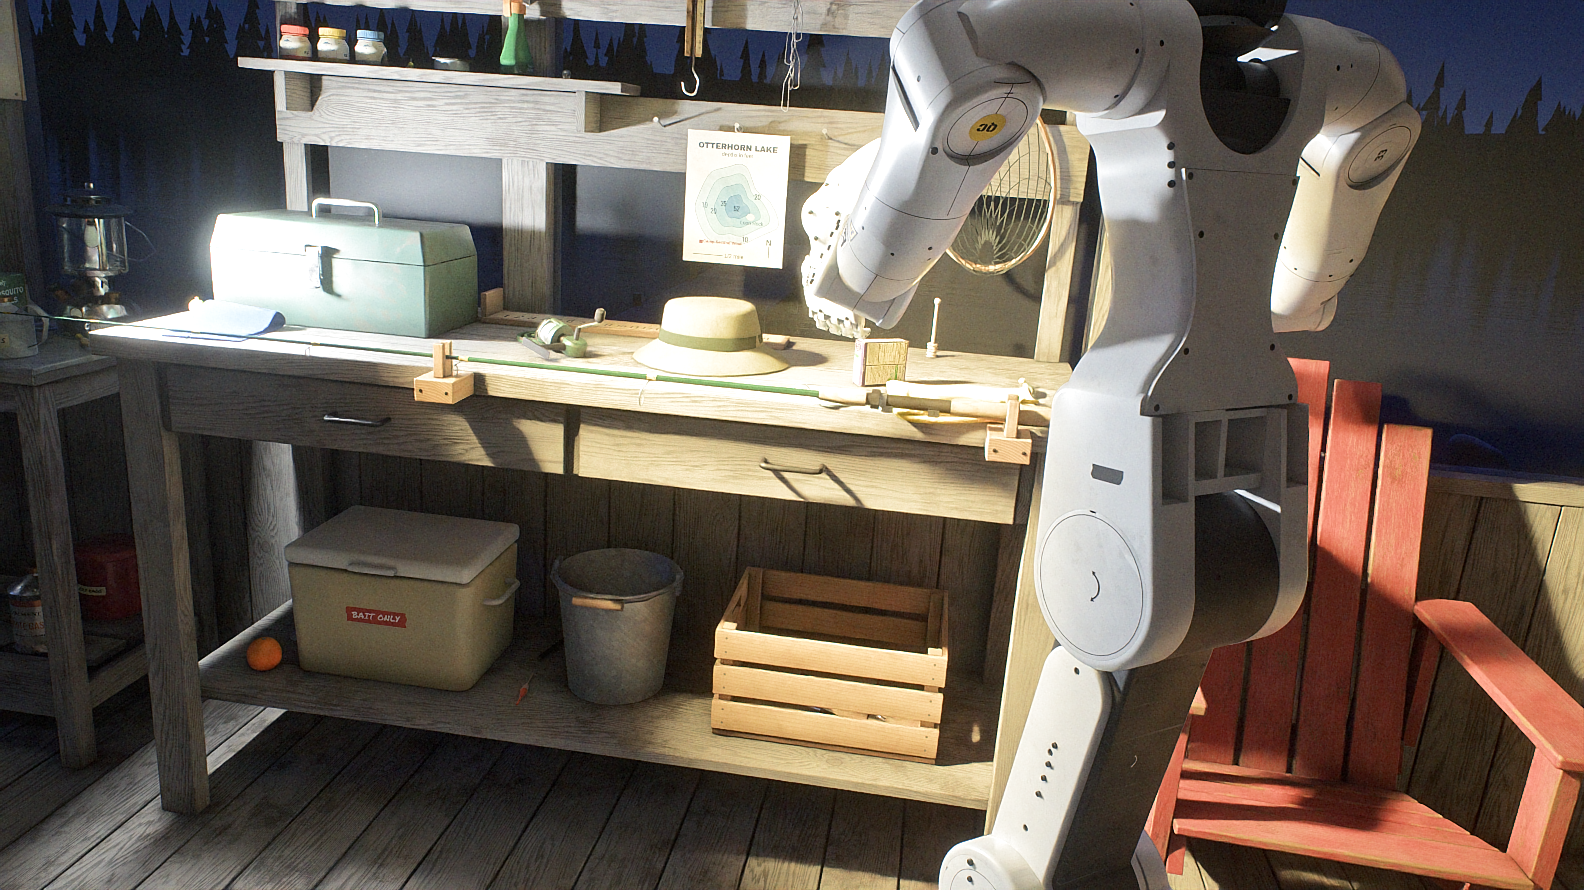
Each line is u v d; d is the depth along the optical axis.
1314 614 1.944
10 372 1.893
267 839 1.950
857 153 1.336
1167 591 0.899
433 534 2.084
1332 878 2.050
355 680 2.038
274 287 1.884
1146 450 0.891
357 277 1.857
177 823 1.977
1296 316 1.243
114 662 2.201
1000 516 1.624
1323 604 1.942
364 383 1.723
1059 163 1.939
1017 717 1.711
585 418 1.680
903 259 0.945
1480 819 2.187
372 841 1.964
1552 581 2.045
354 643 2.020
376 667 2.028
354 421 1.699
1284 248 1.157
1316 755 1.934
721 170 2.001
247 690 1.978
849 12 1.925
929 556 2.213
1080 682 1.028
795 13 1.938
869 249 0.953
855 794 2.205
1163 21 0.839
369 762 2.200
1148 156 0.894
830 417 1.599
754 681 1.891
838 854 2.017
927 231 0.914
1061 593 0.993
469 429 1.713
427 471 2.328
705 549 2.281
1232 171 0.901
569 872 1.919
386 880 1.868
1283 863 2.084
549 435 1.696
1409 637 1.918
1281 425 0.954
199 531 2.381
